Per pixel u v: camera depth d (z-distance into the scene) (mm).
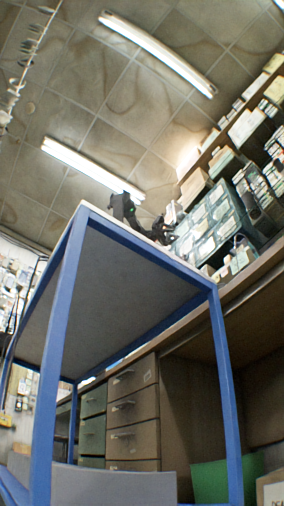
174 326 959
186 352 1076
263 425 997
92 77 1857
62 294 414
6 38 1436
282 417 931
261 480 469
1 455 1570
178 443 833
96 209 590
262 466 619
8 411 1883
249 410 1111
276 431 920
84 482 363
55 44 1590
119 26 1510
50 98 1950
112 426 1073
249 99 1705
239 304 774
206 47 1666
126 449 911
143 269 720
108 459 984
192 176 2134
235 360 1181
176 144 2341
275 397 1018
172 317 860
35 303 793
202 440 900
